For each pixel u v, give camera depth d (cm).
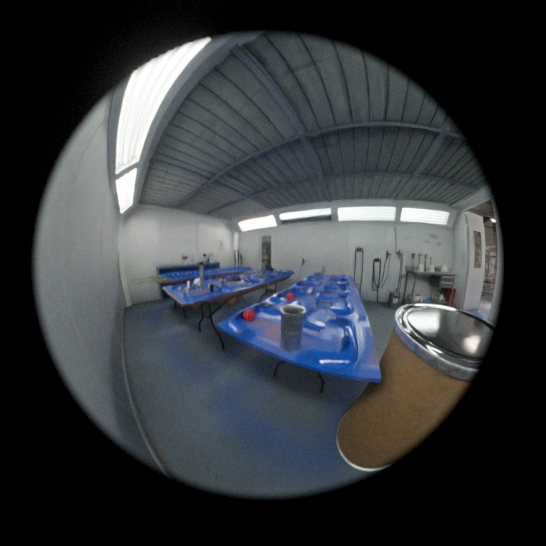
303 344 48.9
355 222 272.3
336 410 50.4
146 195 176.5
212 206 305.9
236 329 58.1
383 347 104.5
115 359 45.2
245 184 209.9
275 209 349.0
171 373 78.3
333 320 67.6
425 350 13.8
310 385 80.9
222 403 61.7
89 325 26.5
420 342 17.8
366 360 32.0
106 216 73.5
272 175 181.9
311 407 58.3
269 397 71.5
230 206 319.6
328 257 320.4
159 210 252.5
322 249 327.9
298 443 30.4
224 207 323.8
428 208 136.5
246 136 97.6
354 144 89.0
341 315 72.6
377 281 251.1
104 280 73.8
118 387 26.2
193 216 343.6
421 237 174.4
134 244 208.3
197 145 98.8
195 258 363.3
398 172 102.8
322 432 35.4
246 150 121.3
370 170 124.7
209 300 108.3
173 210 280.6
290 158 136.7
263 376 95.4
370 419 19.0
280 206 327.5
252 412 56.8
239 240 492.9
